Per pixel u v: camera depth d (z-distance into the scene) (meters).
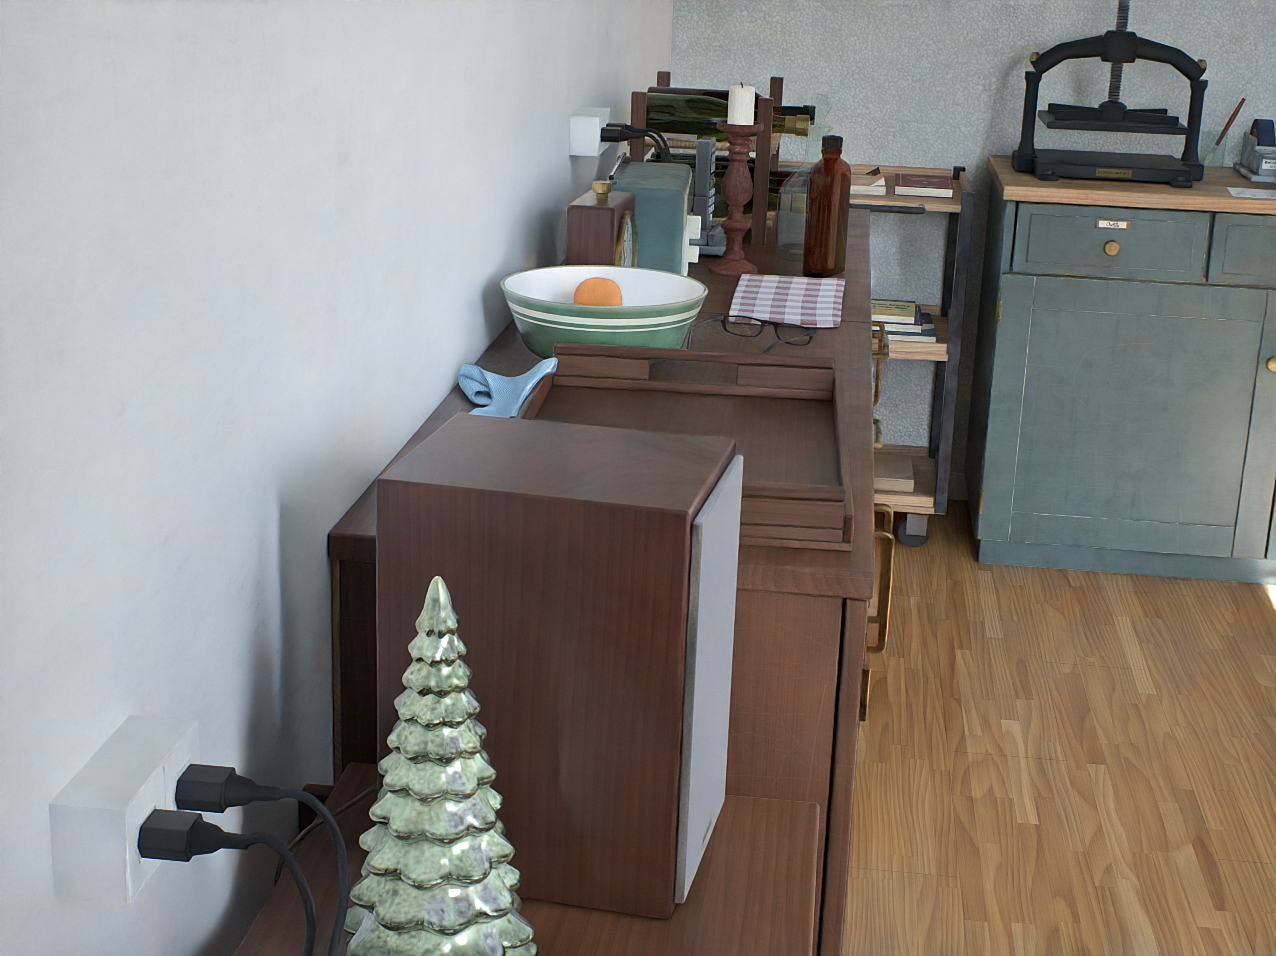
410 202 1.867
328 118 1.554
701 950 1.339
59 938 1.106
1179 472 4.011
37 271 1.012
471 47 2.111
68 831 1.080
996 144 4.366
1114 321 3.934
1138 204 3.848
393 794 1.222
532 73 2.523
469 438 1.427
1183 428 3.982
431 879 1.212
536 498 1.298
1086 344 3.955
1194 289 3.889
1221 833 2.980
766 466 1.852
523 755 1.357
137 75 1.134
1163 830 2.983
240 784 1.158
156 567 1.224
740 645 1.634
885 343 2.806
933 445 4.551
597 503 1.289
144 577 1.204
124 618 1.174
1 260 0.967
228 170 1.312
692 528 1.288
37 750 1.055
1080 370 3.973
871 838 2.922
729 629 1.462
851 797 1.666
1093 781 3.143
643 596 1.300
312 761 1.644
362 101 1.658
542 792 1.362
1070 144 4.345
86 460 1.097
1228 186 3.983
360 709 1.696
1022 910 2.728
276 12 1.396
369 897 1.241
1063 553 4.146
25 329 1.002
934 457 4.559
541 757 1.354
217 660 1.363
